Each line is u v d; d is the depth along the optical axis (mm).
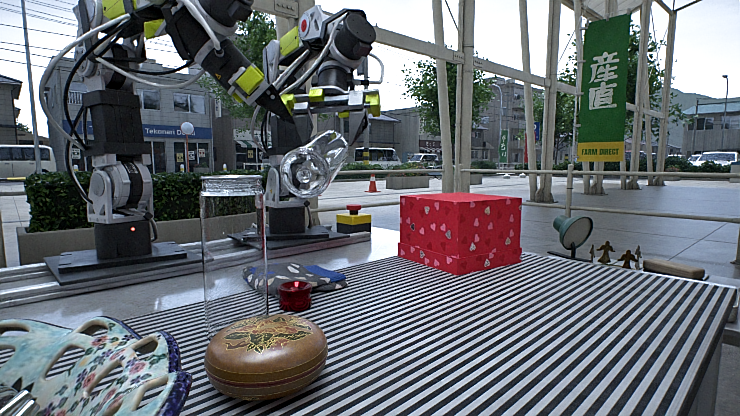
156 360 258
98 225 653
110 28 638
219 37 554
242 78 516
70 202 2943
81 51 635
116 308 538
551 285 636
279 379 310
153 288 623
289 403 325
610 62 4272
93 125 657
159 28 543
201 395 336
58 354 285
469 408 318
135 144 681
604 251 1068
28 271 673
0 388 239
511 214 754
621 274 698
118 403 223
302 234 889
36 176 2813
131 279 643
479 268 717
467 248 700
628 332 460
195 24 541
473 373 371
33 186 2771
